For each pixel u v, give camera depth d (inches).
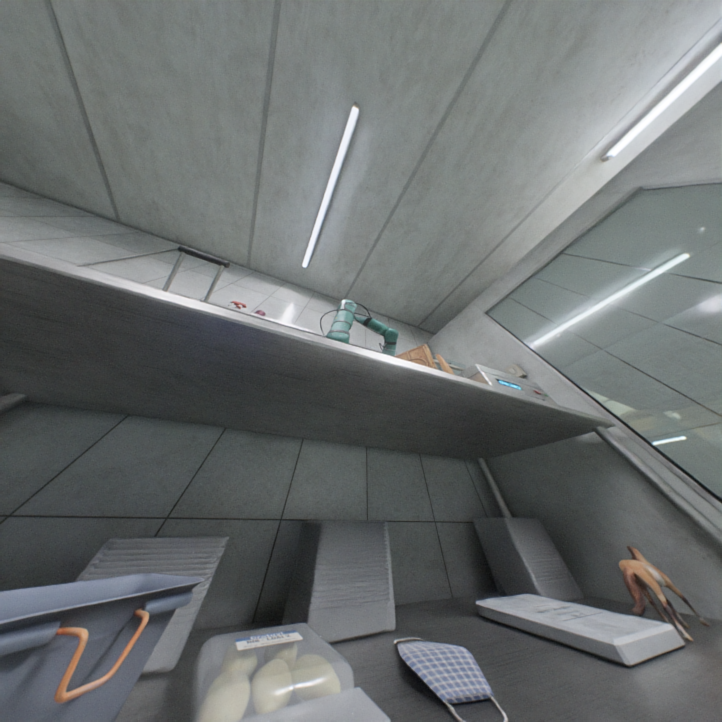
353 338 69.15
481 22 41.18
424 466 40.09
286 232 70.52
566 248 50.68
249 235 71.26
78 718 6.41
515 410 26.54
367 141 53.88
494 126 51.83
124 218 67.41
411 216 66.84
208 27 41.64
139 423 27.64
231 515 24.15
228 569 20.97
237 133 52.83
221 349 17.55
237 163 57.18
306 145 54.47
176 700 10.16
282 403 25.16
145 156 56.14
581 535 30.60
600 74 45.87
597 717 9.30
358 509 29.81
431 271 81.15
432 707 9.80
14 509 18.87
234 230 70.07
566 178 59.41
